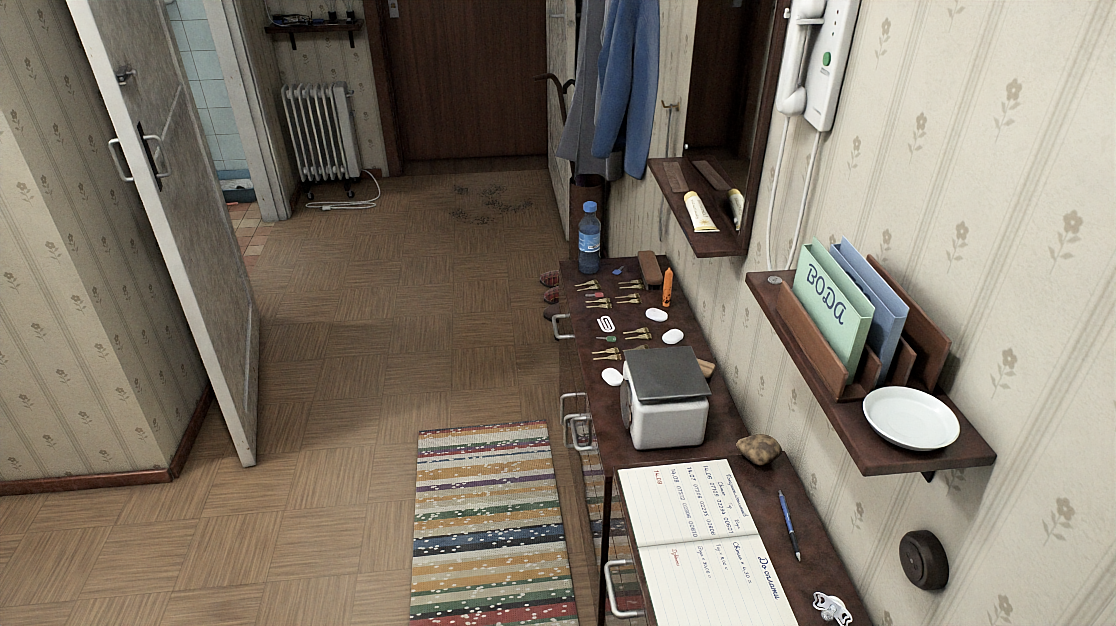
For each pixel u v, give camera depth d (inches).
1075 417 26.06
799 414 50.36
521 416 98.37
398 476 89.56
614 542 53.48
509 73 161.43
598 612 67.45
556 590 75.98
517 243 138.28
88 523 83.88
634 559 45.15
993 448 30.55
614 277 80.68
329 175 162.18
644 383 56.68
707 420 61.51
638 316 74.36
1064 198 25.89
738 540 45.97
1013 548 29.74
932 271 33.98
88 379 79.35
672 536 46.26
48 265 70.93
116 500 86.69
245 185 156.77
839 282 34.11
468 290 124.65
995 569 30.94
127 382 80.15
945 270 32.99
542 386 103.53
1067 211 25.79
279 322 117.10
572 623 72.86
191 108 94.28
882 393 32.53
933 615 35.78
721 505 48.31
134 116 66.03
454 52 157.51
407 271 130.00
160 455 86.94
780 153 46.69
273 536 82.19
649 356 59.51
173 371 91.27
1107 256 24.24
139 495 87.31
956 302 32.36
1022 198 27.93
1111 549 24.88
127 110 64.16
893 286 35.56
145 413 83.42
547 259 133.21
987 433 30.87
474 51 157.84
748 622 41.30
